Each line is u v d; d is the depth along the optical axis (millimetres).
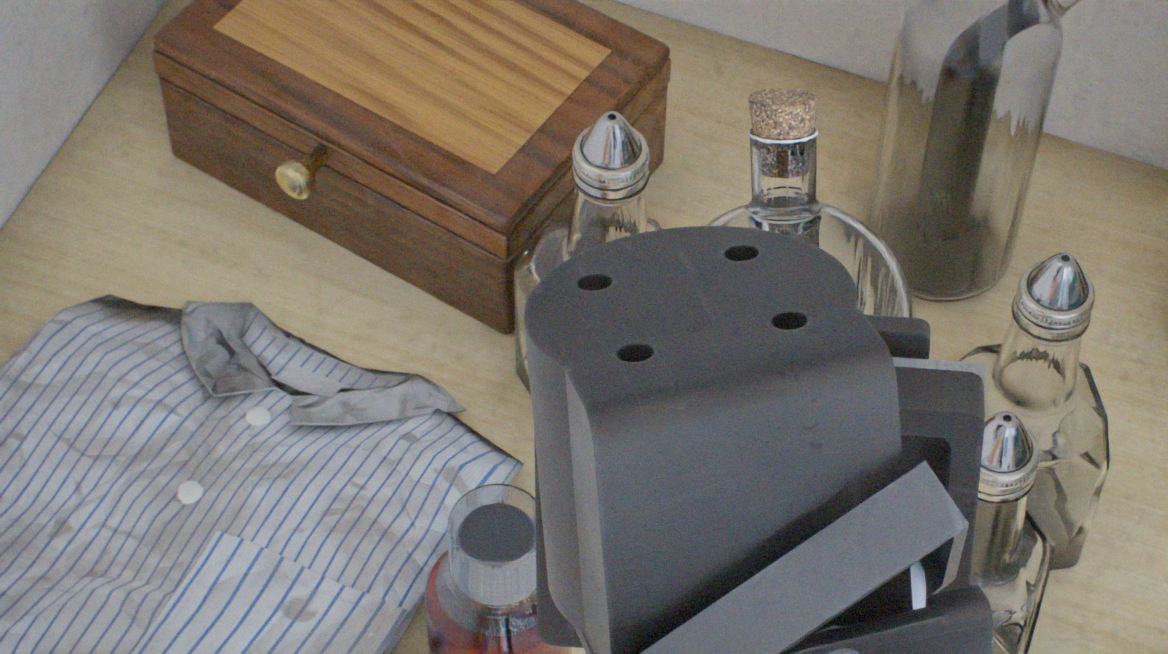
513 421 1053
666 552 422
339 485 983
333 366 1054
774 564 424
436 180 1029
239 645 936
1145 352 1106
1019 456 861
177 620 943
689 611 429
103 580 949
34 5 1061
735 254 458
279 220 1109
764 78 1188
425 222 1050
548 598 568
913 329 556
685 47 1196
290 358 1053
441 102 1055
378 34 1076
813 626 422
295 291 1085
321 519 973
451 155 1038
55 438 987
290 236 1104
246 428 1006
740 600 424
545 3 1097
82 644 936
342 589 958
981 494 870
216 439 999
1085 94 1157
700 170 1148
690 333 429
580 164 935
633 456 411
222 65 1058
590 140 931
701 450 415
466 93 1060
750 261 451
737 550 427
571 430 425
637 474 413
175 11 1181
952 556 448
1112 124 1166
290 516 972
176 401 1006
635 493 415
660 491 416
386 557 967
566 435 429
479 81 1065
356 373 1053
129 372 1007
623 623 426
